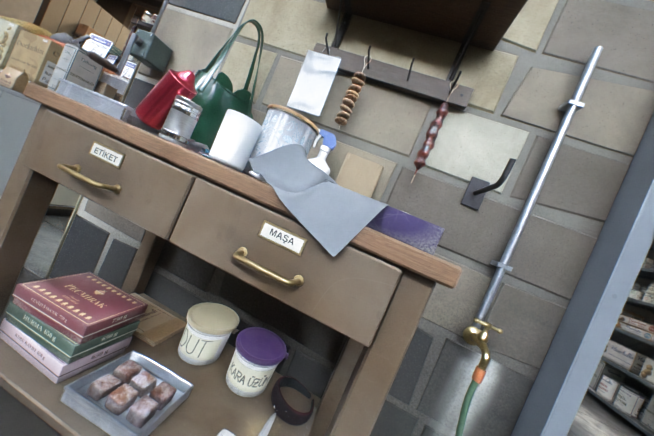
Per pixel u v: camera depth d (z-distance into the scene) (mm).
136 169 450
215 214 416
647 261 2779
